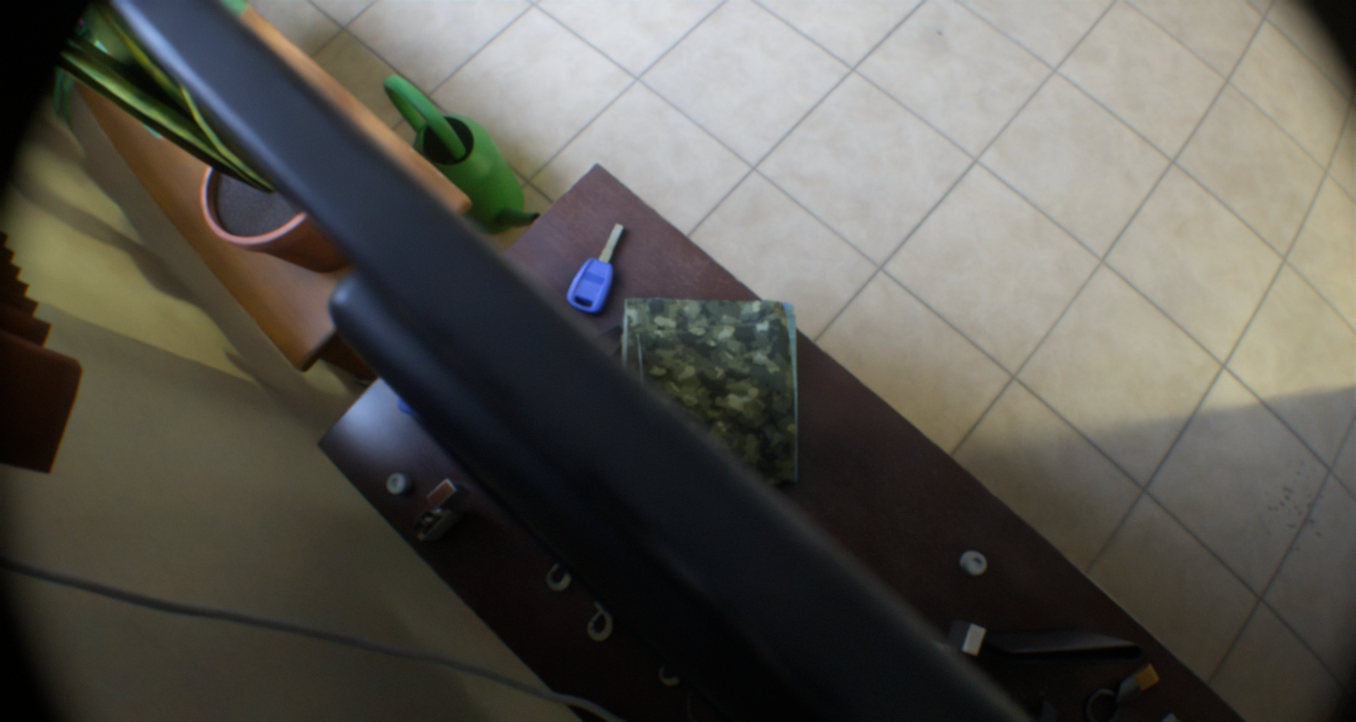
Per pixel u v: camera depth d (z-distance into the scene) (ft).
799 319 3.991
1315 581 3.586
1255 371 3.876
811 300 4.015
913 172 4.188
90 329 1.617
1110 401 3.853
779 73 4.360
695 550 0.342
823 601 0.336
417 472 1.919
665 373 1.911
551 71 4.395
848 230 4.109
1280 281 4.005
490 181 3.652
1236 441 3.785
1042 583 1.823
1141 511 3.711
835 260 4.067
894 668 0.328
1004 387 3.886
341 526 2.024
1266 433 3.791
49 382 0.872
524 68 4.406
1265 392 3.846
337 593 1.656
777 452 1.834
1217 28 4.454
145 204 3.060
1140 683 1.726
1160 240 4.072
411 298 0.376
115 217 2.499
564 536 0.804
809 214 4.135
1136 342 3.928
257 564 1.456
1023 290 4.009
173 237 3.047
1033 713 1.746
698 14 4.477
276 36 2.745
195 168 2.606
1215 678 3.492
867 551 1.851
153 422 1.555
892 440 1.917
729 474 0.352
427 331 0.376
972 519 1.865
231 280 2.488
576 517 0.800
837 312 3.996
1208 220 4.101
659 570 0.788
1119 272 4.027
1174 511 3.706
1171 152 4.212
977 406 3.860
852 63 4.371
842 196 4.159
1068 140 4.232
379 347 0.857
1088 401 3.855
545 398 0.361
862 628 0.333
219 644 1.125
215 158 1.865
